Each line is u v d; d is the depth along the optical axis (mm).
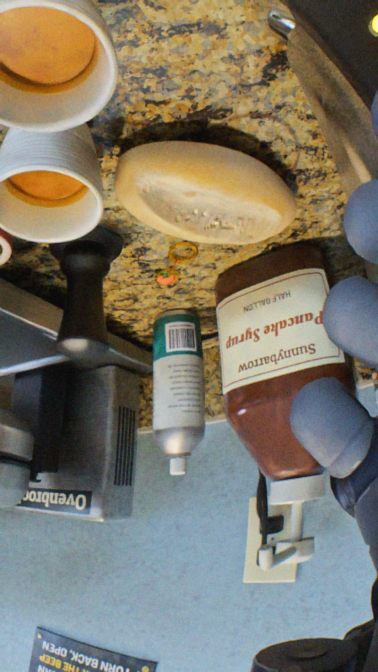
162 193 227
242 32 161
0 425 339
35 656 450
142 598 404
